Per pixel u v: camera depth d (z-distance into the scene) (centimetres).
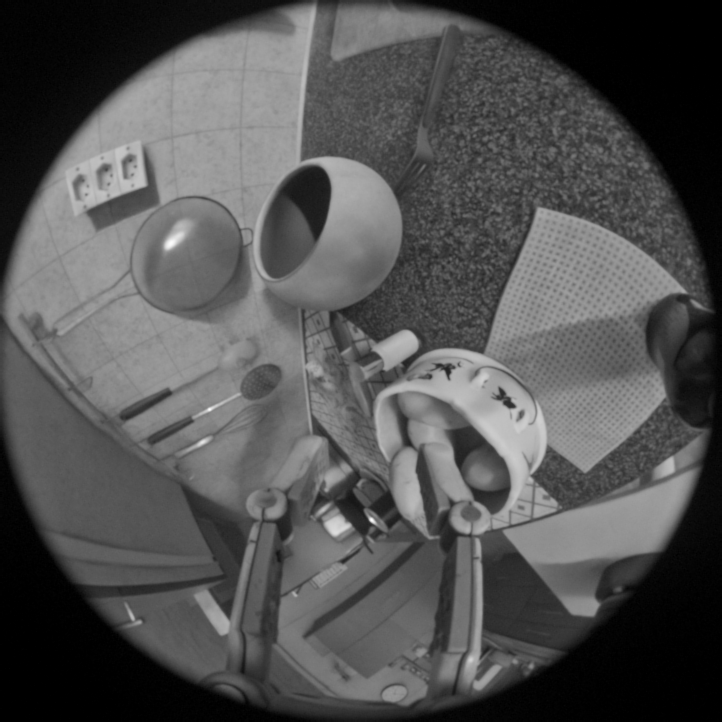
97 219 14.0
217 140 19.1
